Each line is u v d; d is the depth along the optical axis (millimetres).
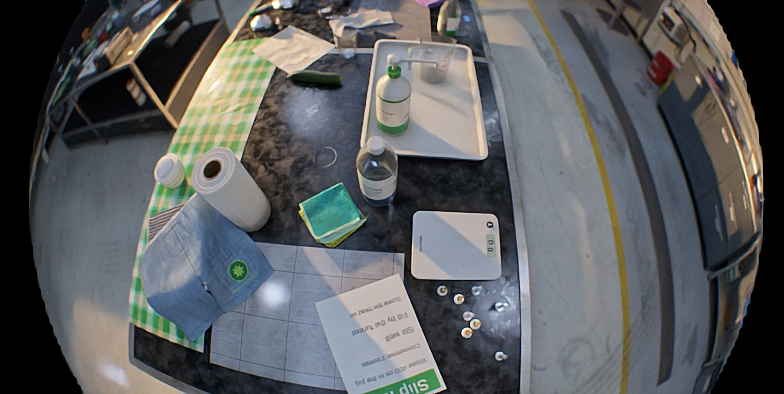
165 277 578
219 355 590
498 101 945
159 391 1104
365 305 666
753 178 786
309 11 1166
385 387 587
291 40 1065
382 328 645
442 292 673
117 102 1646
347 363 608
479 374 604
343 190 764
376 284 688
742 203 962
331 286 683
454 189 801
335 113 899
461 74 987
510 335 643
